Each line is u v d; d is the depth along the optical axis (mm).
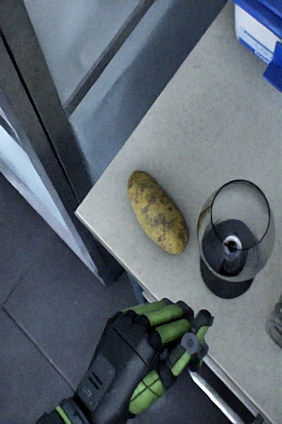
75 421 738
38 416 1785
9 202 1904
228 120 1004
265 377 930
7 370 1817
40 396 1794
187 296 963
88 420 745
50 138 960
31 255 1868
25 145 980
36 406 1790
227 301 955
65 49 855
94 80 969
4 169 1674
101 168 1224
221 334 947
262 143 991
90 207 1004
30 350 1820
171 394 1756
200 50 1029
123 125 1191
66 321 1823
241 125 1000
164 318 763
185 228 957
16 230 1886
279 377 928
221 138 1000
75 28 845
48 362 1808
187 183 993
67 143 1017
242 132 998
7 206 1903
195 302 960
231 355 941
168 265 974
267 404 923
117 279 1825
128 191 979
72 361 1801
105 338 785
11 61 761
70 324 1820
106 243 991
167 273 972
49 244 1868
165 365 739
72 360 1802
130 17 955
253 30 957
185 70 1026
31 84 823
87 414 746
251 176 984
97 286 1831
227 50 1024
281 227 965
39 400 1792
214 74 1020
